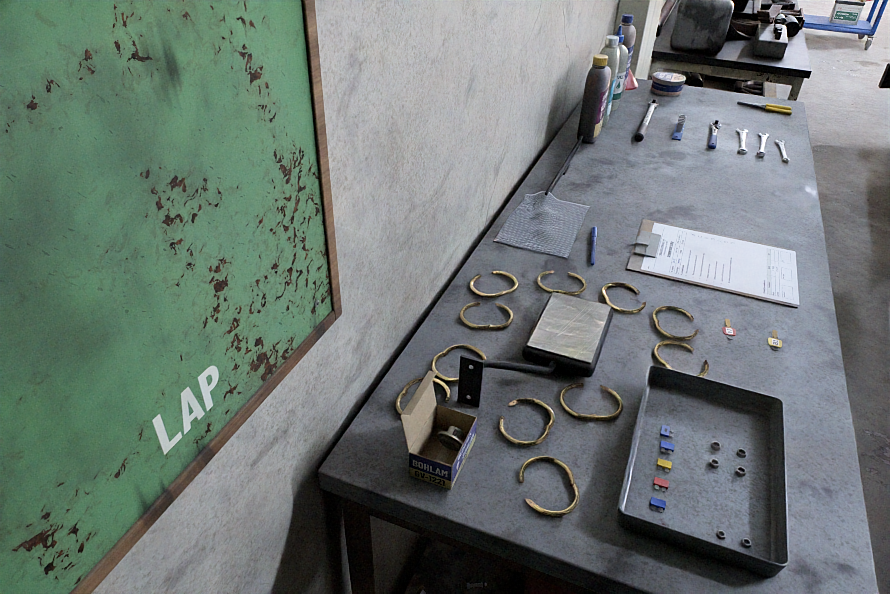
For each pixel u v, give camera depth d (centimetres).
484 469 88.1
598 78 171.5
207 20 48.8
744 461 90.1
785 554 75.4
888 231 321.4
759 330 115.0
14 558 44.3
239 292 61.2
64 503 47.3
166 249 50.7
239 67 53.4
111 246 45.5
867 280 284.6
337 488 87.6
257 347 66.5
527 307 118.5
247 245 60.6
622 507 83.2
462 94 110.2
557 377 103.5
